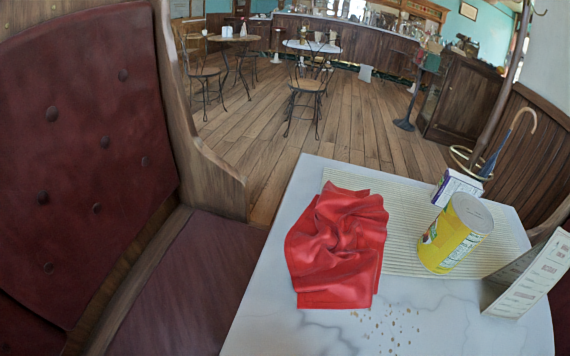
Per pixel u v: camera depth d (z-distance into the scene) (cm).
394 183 40.4
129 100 34.8
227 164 56.2
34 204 17.6
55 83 18.3
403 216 33.8
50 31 13.9
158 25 35.4
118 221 37.6
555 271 11.4
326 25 402.5
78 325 26.9
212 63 405.0
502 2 342.1
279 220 32.0
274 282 24.4
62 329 19.8
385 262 26.9
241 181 55.8
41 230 18.8
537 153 56.3
